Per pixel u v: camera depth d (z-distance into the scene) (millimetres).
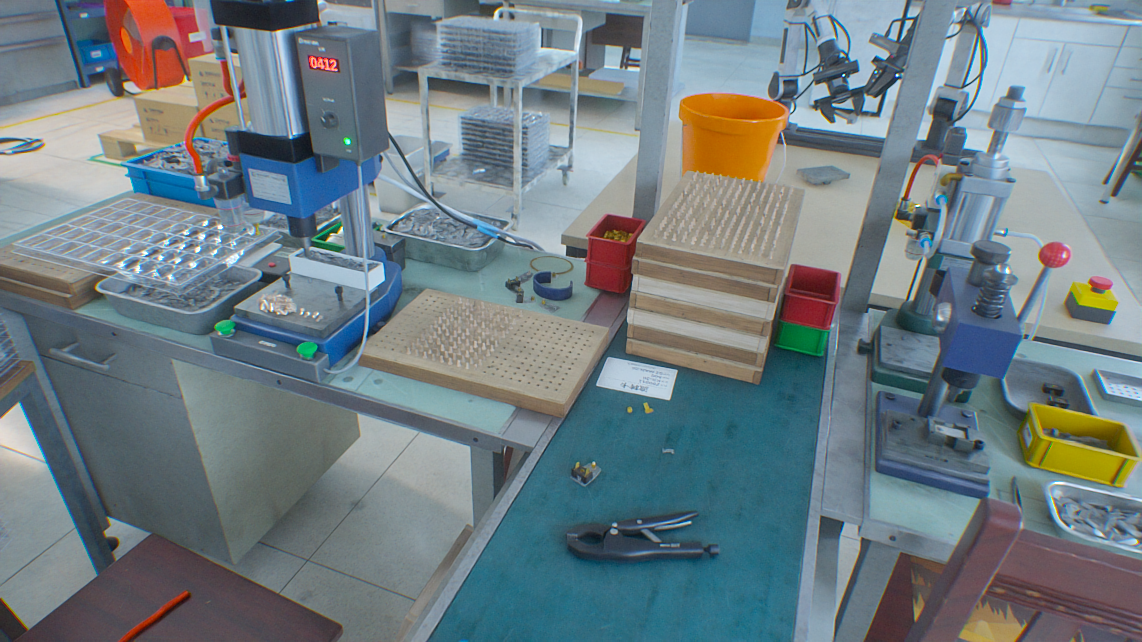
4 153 4069
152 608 1107
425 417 1066
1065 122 5208
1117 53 4870
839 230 1800
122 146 4030
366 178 1208
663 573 838
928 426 1001
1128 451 992
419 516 1881
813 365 1227
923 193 2059
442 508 1908
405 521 1864
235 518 1582
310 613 1111
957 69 2163
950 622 790
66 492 1497
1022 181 2188
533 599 799
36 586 1649
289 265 1361
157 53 4717
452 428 1057
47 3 4959
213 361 1185
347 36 944
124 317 1265
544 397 1066
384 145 1064
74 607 1102
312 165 1072
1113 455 971
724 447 1034
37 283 1278
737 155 1678
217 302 1206
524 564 840
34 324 1429
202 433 1433
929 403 1063
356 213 1262
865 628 1031
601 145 4692
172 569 1170
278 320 1150
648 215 1456
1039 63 5040
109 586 1137
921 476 977
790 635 774
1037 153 4956
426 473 2019
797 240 1736
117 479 1614
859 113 2027
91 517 1556
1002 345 868
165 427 1440
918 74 1167
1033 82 5106
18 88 4902
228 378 1468
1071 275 1633
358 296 1220
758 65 7165
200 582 1151
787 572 847
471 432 1047
